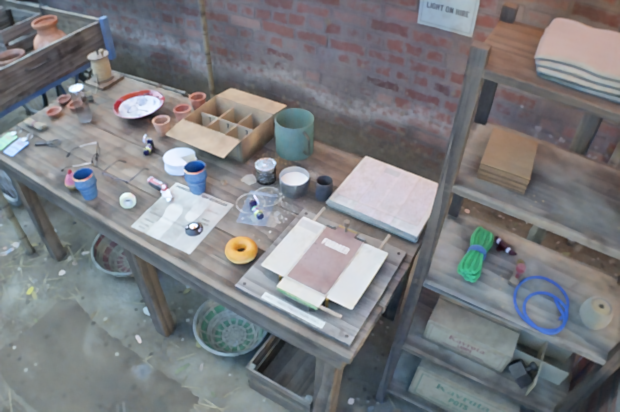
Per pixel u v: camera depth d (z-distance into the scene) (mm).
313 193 1696
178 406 1890
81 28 2469
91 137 1961
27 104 3558
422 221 1548
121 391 1927
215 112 2020
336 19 2593
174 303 2280
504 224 2681
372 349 2106
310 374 2006
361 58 2671
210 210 1631
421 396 1771
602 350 1132
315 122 3169
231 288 1393
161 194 1691
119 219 1598
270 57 3029
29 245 2449
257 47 3028
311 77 2953
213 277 1422
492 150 1082
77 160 1844
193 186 1650
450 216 1501
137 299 2292
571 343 1152
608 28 1846
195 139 1760
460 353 1522
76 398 1891
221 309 2205
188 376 1999
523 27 1024
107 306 2255
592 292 1272
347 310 1320
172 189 1710
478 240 1362
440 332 1511
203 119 1947
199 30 3206
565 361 1496
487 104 1201
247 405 1907
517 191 1045
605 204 1020
